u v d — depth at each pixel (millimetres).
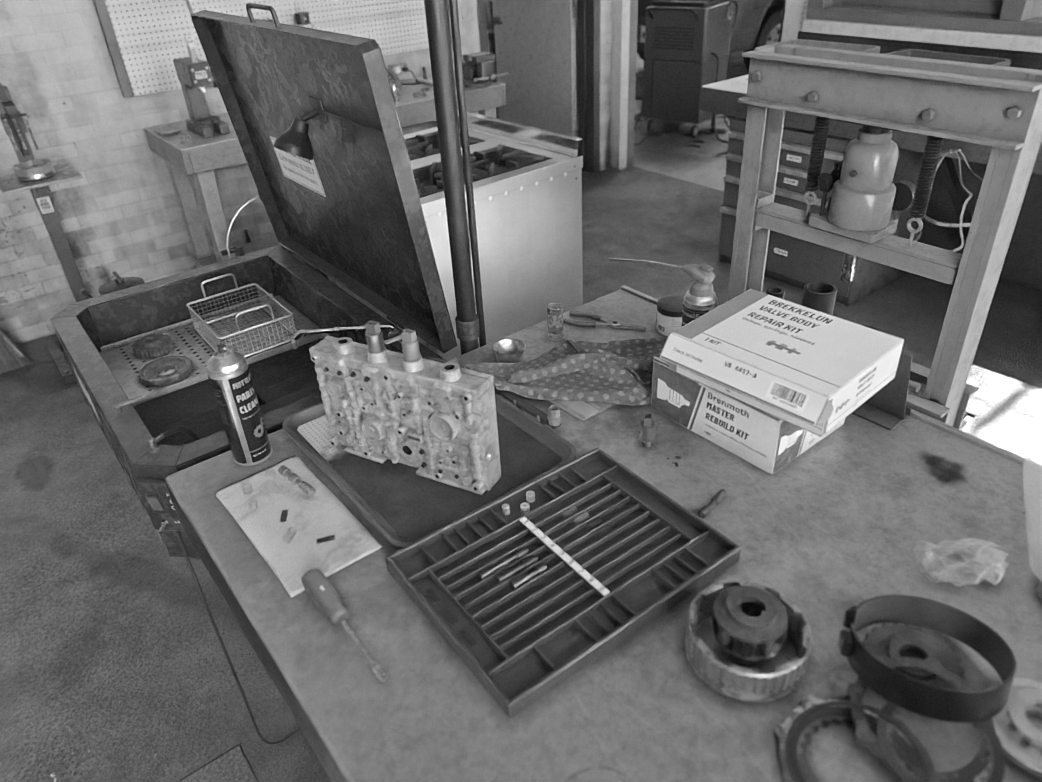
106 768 1855
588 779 836
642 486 1217
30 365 3613
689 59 6114
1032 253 3718
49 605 2314
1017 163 1360
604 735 880
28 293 3747
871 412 1390
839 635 981
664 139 6459
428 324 1754
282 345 1995
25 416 3232
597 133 5617
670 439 1355
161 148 3617
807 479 1245
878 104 1512
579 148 3107
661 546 1098
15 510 2706
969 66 1435
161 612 2269
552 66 5597
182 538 1486
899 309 3662
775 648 917
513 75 5964
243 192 4199
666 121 6893
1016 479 1220
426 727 899
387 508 1225
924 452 1289
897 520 1154
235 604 1127
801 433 1268
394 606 1059
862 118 1527
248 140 2126
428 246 1533
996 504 1173
